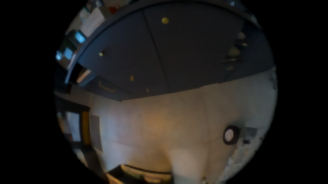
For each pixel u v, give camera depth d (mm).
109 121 886
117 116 902
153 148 648
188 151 566
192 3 85
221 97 742
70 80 227
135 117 855
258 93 524
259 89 534
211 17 113
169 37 191
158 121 789
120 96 717
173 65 336
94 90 462
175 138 669
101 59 204
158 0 73
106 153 612
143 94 726
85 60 166
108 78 343
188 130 682
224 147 454
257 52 168
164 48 233
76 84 298
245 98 615
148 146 666
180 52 258
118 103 993
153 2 77
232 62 349
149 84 509
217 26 136
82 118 783
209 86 838
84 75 271
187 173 399
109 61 230
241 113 562
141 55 248
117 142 718
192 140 620
